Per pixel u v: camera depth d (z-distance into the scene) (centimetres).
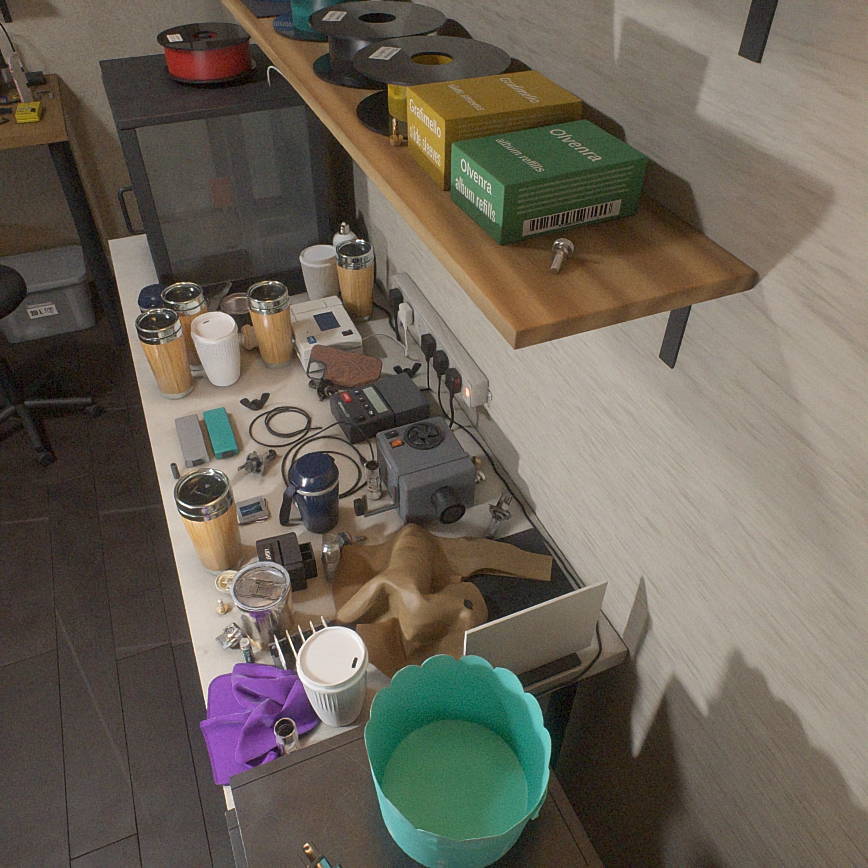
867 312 58.9
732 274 68.0
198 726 183.1
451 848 70.0
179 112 146.8
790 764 83.0
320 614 115.9
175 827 166.1
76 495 239.0
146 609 207.7
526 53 95.2
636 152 73.3
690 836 109.3
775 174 63.7
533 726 79.3
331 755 85.6
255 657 110.3
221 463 140.0
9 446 255.5
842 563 68.2
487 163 71.1
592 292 65.6
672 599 96.9
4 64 260.2
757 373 71.9
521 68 97.3
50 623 204.3
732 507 80.7
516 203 69.3
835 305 61.6
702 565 88.7
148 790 171.9
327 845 78.6
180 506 109.7
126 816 167.7
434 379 159.0
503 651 101.2
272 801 81.9
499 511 126.7
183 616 206.1
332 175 200.0
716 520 83.9
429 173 82.8
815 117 58.7
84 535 227.0
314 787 83.0
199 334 148.6
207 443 144.0
